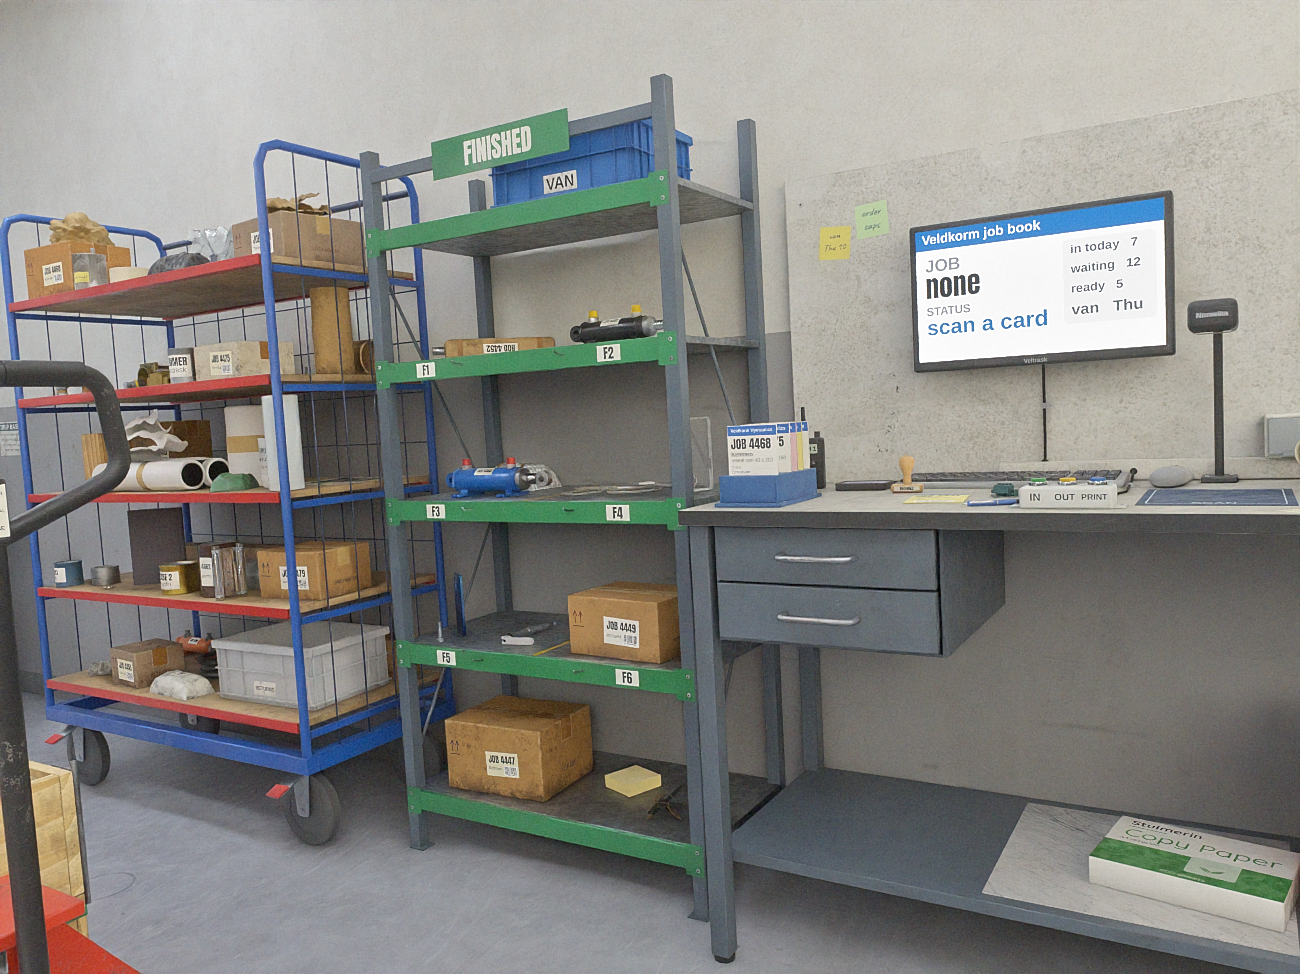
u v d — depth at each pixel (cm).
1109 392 201.4
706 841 196.8
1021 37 206.8
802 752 248.2
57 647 428.8
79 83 382.3
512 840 260.5
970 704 225.2
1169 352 186.8
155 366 299.0
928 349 210.1
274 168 329.4
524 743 244.8
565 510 219.6
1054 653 214.7
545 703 266.5
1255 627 194.6
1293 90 180.9
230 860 257.7
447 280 294.6
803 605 181.2
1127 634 206.7
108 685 304.3
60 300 291.9
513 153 221.5
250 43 329.9
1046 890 175.3
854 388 229.2
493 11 276.8
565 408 276.5
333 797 260.0
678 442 206.7
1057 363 200.1
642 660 221.7
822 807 217.2
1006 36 208.3
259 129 331.4
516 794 247.5
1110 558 207.1
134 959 211.2
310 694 263.9
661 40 250.5
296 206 252.9
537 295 277.9
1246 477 188.1
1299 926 159.8
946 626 170.2
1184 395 194.5
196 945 215.6
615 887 231.5
